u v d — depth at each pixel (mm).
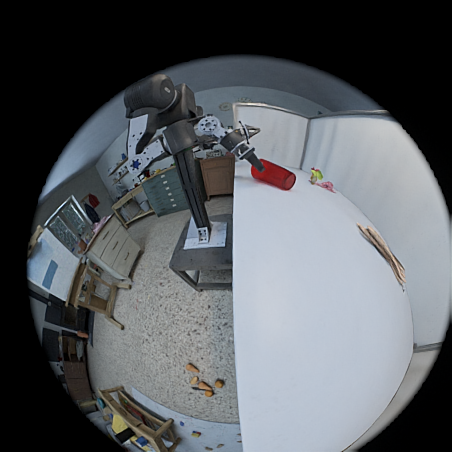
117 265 694
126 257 841
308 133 289
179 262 513
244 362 65
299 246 123
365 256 119
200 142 123
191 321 782
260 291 96
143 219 1774
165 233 1362
